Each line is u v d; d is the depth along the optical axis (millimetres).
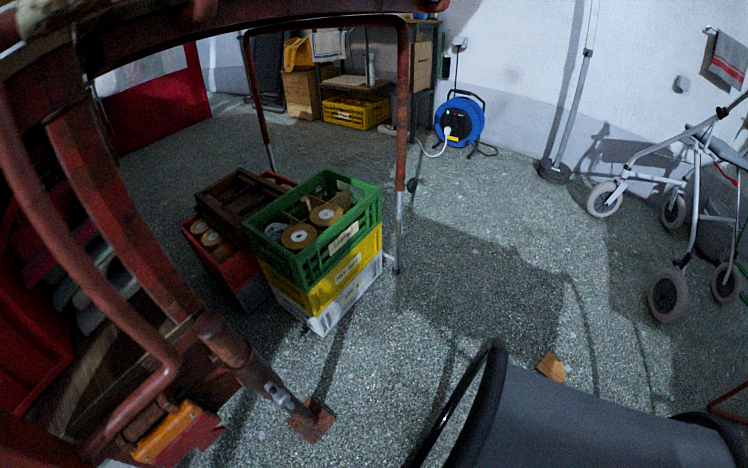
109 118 1637
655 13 671
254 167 1544
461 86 1602
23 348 121
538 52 1217
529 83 1348
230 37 2622
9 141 62
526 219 1123
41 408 123
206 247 736
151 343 188
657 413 423
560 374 608
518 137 1562
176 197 1345
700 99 711
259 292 820
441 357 696
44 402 131
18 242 135
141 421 183
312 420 531
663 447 138
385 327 777
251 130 2027
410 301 844
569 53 1115
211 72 3242
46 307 186
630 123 1083
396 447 521
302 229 609
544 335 712
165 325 249
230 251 785
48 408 128
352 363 694
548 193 1272
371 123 1893
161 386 205
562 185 1329
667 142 663
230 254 788
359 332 767
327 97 2074
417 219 1144
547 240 1018
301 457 500
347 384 648
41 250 164
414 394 622
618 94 1054
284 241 581
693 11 492
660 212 1127
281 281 688
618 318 708
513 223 1106
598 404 233
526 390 255
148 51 520
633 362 578
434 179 1377
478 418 211
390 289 882
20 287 142
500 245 1011
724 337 483
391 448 520
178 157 1759
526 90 1382
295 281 607
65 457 90
